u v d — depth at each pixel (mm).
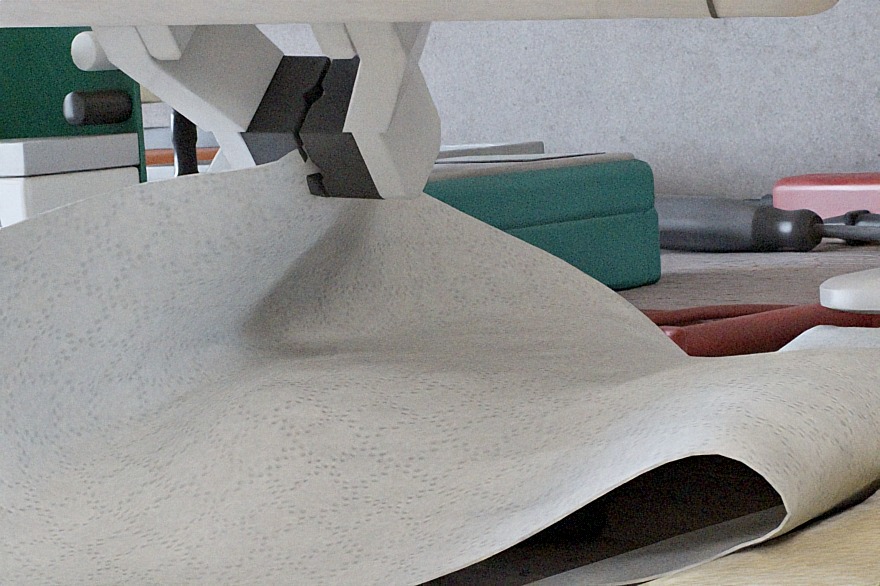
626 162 748
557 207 723
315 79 381
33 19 357
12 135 538
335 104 375
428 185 688
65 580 343
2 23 361
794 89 1044
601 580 324
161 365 402
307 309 429
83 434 385
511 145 1084
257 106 380
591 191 733
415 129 379
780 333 556
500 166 714
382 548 327
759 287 729
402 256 452
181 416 387
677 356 390
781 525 300
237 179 373
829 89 1030
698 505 386
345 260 431
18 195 490
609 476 307
